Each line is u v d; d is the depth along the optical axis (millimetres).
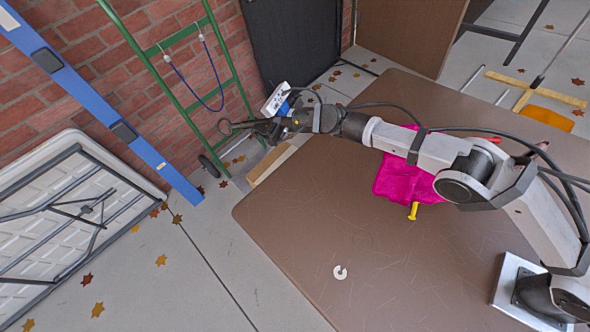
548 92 1632
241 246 1408
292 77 1922
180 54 1275
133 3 1030
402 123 816
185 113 1171
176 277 1370
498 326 493
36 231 1163
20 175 987
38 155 976
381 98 895
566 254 347
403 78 934
